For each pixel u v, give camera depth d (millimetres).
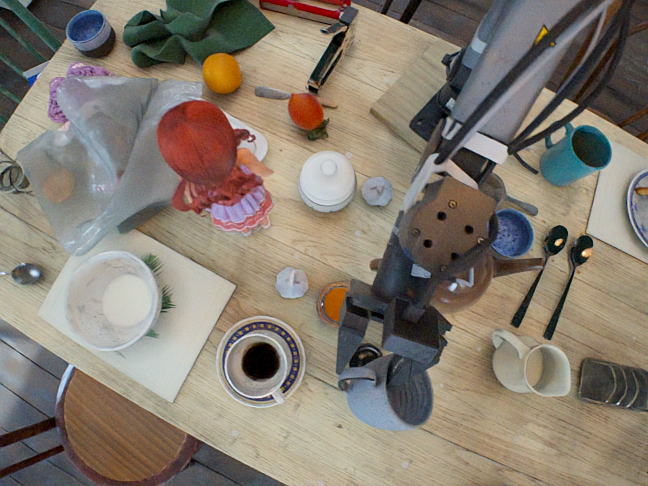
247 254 589
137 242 585
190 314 565
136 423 818
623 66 1550
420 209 260
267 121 632
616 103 1508
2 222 594
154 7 679
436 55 643
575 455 534
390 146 627
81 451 799
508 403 550
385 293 343
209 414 542
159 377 547
